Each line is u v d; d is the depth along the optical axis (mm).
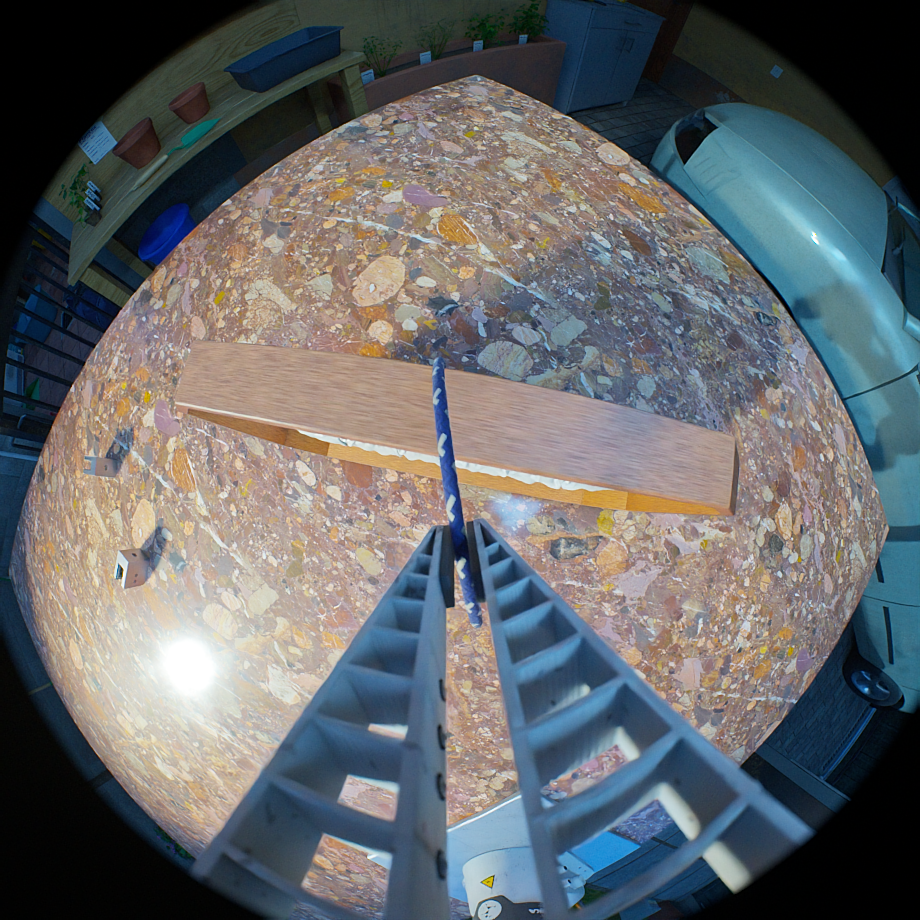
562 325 379
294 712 321
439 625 56
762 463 370
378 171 403
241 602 335
